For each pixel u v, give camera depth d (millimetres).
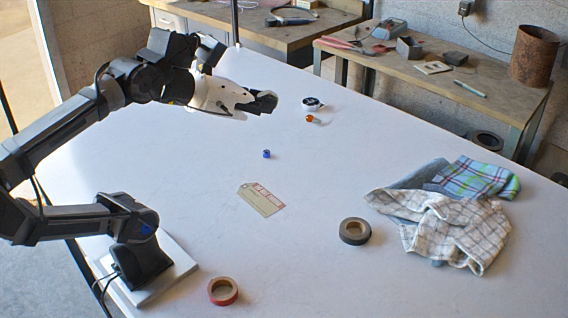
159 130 1148
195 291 719
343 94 1304
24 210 452
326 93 1310
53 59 2299
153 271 729
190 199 918
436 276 735
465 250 750
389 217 863
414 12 1632
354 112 1215
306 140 1100
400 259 773
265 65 1486
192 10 1903
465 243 765
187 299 705
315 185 954
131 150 1072
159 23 2249
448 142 1088
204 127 1157
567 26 1191
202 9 1909
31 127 476
